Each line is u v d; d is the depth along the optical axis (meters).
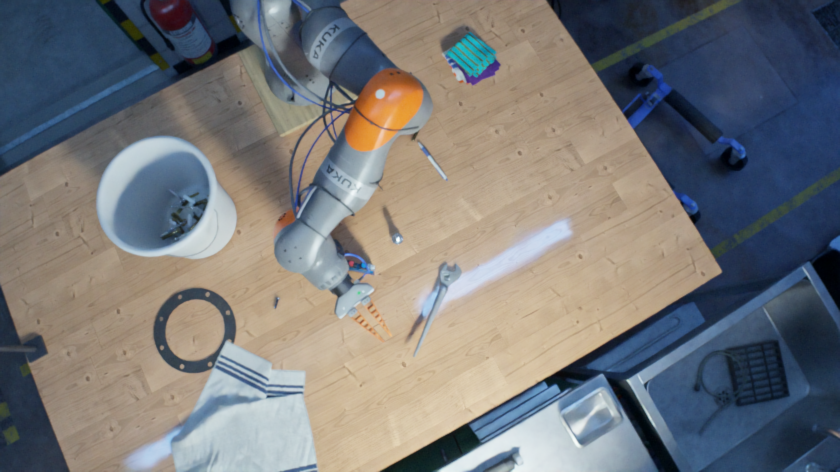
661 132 2.465
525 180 1.491
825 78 2.535
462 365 1.392
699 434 1.584
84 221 1.464
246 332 1.406
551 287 1.432
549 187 1.487
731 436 1.583
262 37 1.117
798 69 2.542
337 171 1.115
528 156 1.505
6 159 2.430
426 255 1.448
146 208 1.374
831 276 2.267
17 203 1.474
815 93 2.517
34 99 2.492
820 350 1.501
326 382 1.382
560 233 1.461
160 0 1.892
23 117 2.473
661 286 1.434
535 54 1.568
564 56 1.567
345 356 1.395
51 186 1.484
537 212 1.473
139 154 1.243
